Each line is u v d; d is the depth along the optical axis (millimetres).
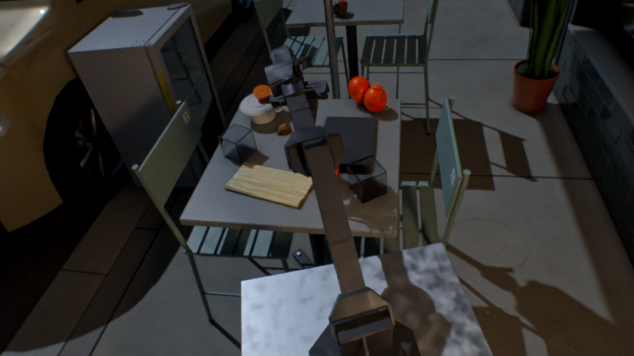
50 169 1996
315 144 710
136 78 1874
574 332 1494
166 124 2037
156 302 1802
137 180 2338
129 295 1844
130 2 2401
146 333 1693
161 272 1923
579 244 1776
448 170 1130
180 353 1612
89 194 2166
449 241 1874
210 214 1117
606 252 1729
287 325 808
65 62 1968
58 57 1929
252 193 1148
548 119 2453
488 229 1898
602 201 1938
